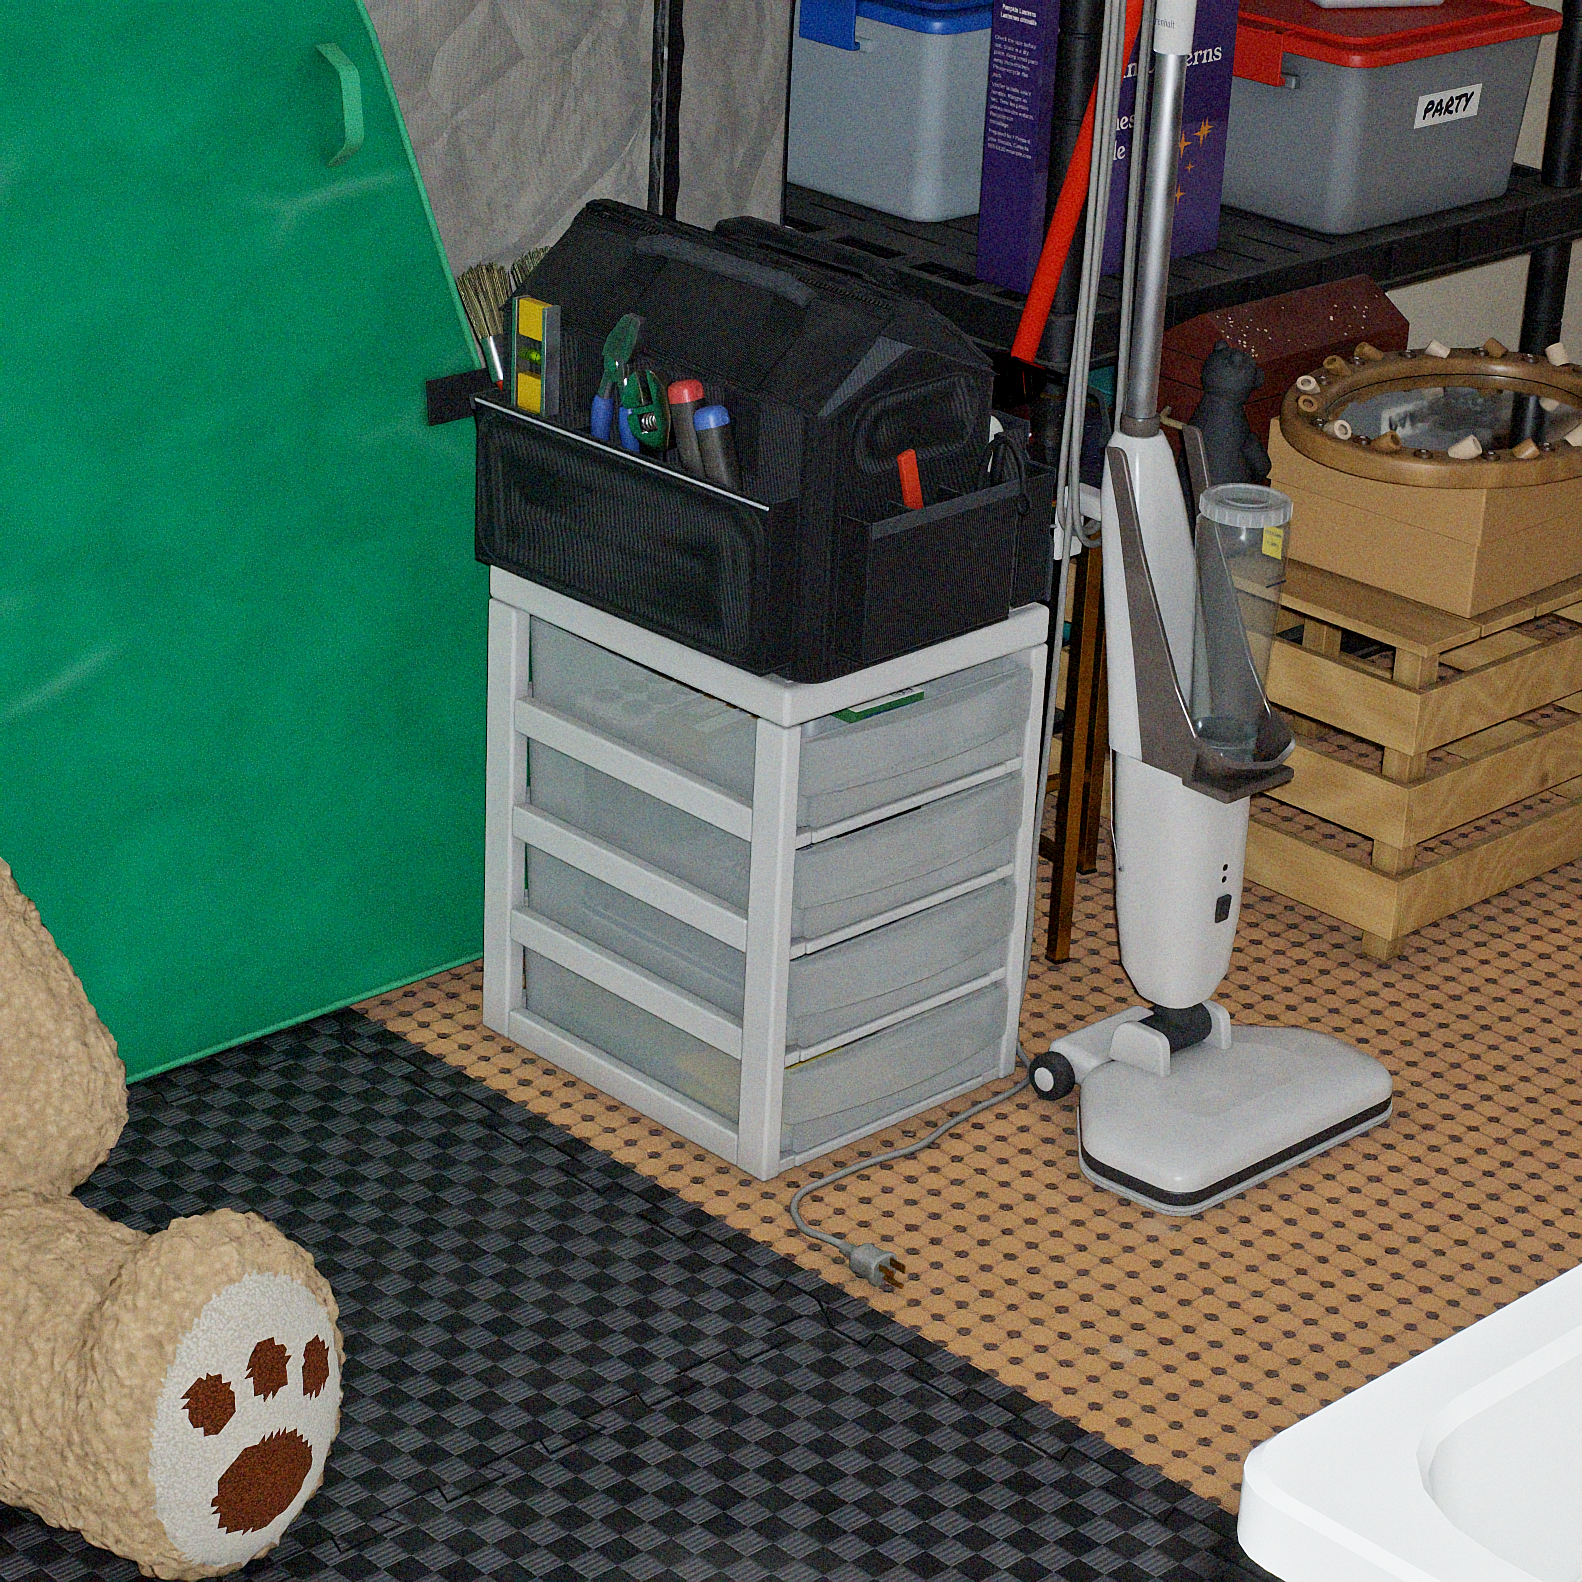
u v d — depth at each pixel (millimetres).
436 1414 2840
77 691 3157
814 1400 2880
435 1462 2782
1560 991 3616
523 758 3329
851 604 2996
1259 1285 3099
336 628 3331
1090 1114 3263
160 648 3206
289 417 3251
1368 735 3584
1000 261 3819
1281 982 3607
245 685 3275
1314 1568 953
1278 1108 3272
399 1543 2689
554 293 3135
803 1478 2785
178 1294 2526
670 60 3573
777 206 3739
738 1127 3219
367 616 3353
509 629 3275
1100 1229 3170
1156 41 3063
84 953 3215
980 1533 2732
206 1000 3315
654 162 3608
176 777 3244
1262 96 4060
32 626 3114
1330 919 3739
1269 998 3575
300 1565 2660
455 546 3406
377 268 3283
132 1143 3191
